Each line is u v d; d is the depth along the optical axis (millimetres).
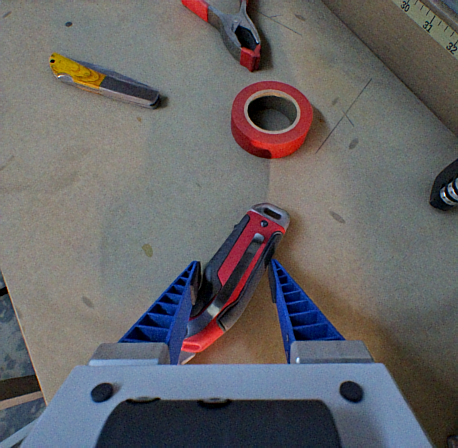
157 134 252
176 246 218
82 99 262
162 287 208
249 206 231
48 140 247
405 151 252
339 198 235
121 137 250
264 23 301
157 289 207
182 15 302
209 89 270
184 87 270
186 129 254
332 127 259
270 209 211
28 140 246
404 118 264
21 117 254
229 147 249
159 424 67
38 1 304
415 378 192
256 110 262
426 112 267
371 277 214
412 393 189
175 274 211
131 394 90
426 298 210
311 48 291
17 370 975
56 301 203
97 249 216
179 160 243
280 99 251
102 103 261
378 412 81
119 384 93
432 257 221
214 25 293
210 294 186
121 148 246
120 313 201
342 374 94
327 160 247
